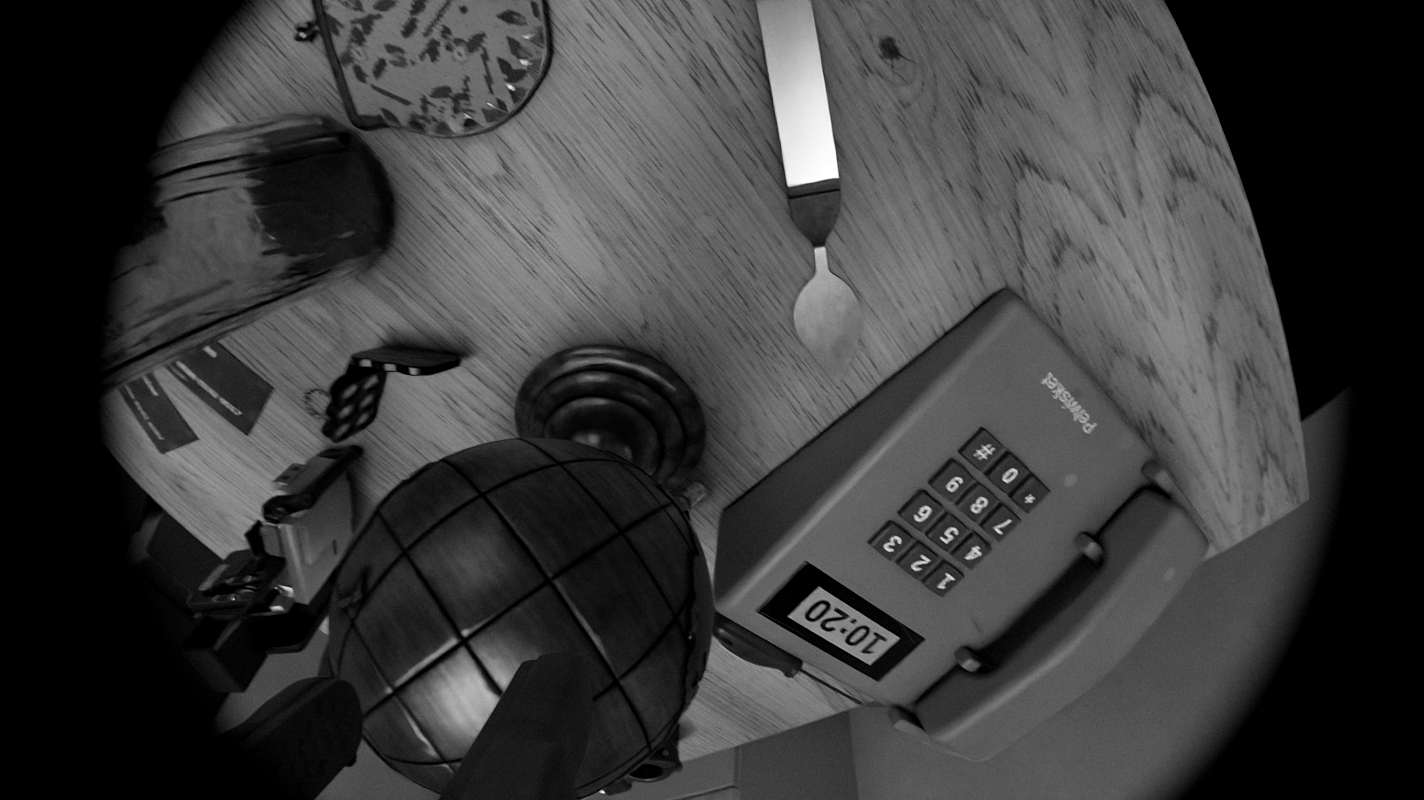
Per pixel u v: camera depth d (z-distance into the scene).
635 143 0.220
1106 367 0.259
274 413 0.302
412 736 0.124
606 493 0.161
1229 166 0.207
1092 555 0.261
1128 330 0.248
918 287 0.245
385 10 0.189
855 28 0.195
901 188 0.224
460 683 0.123
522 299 0.258
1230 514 0.303
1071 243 0.230
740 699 0.419
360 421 0.287
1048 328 0.233
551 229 0.240
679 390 0.269
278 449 0.316
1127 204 0.220
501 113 0.212
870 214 0.230
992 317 0.231
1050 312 0.247
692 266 0.245
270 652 0.296
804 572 0.250
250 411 0.301
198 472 0.333
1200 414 0.269
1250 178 1.027
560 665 0.095
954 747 0.263
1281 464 0.283
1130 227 0.224
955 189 0.222
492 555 0.135
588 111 0.215
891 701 0.287
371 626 0.129
